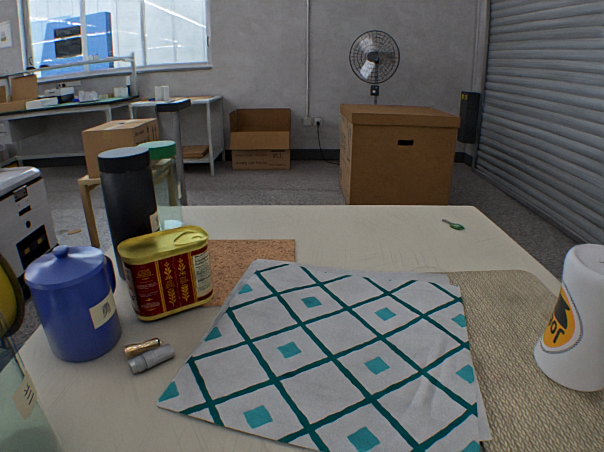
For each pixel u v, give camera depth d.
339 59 3.966
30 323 1.518
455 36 3.864
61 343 0.338
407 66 4.000
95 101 3.449
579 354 0.298
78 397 0.309
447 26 3.822
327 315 0.436
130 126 2.051
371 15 3.783
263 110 4.122
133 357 0.366
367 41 3.407
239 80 4.031
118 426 0.285
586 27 2.076
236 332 0.406
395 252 0.592
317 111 4.184
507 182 3.371
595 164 2.156
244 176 3.742
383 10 3.762
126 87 4.008
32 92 3.504
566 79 2.374
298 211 0.756
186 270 0.422
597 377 0.294
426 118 2.604
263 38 3.863
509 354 0.361
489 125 3.647
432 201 2.860
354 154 2.709
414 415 0.300
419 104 4.166
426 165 2.749
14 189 1.589
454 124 2.622
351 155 2.713
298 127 4.250
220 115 4.117
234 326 0.415
